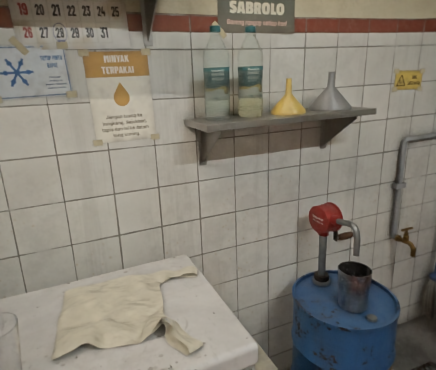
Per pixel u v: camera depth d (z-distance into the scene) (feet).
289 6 4.196
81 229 3.884
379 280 6.126
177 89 3.914
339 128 4.580
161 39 3.720
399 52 5.035
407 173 5.732
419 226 6.185
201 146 4.179
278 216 4.928
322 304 4.474
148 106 3.830
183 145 4.103
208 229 4.527
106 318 2.937
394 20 4.858
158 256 4.338
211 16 3.866
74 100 3.538
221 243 4.661
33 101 3.403
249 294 5.068
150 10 3.408
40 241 3.748
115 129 3.755
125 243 4.125
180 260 3.850
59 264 3.887
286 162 4.750
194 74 3.948
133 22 3.574
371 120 5.152
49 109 3.472
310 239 5.272
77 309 3.026
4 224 3.573
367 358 4.110
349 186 5.311
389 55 4.978
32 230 3.690
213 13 3.867
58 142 3.576
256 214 4.770
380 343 4.096
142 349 2.630
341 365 4.174
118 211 3.995
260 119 3.710
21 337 2.819
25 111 3.398
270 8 4.107
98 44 3.496
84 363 2.530
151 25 3.465
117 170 3.874
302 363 4.562
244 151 4.449
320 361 4.300
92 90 3.576
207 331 2.779
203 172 4.294
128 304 3.105
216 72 3.557
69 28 3.368
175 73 3.862
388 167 5.530
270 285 5.184
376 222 5.737
